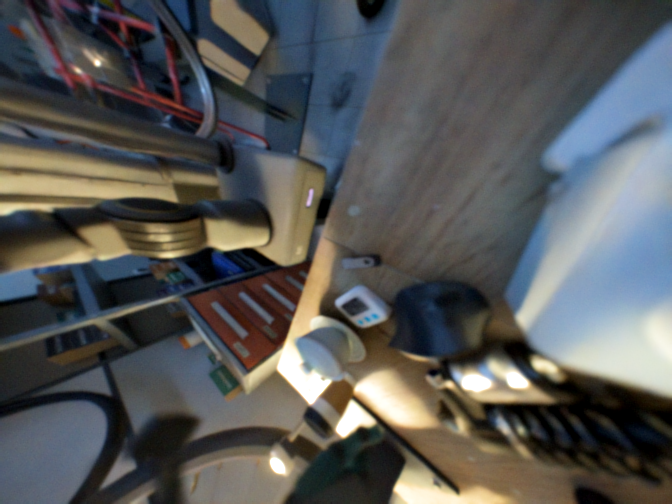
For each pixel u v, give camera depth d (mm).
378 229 179
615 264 59
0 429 590
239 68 1099
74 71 673
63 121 198
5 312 902
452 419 178
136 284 1266
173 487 79
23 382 699
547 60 87
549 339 78
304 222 342
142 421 685
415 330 145
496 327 152
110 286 1197
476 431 150
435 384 161
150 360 872
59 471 549
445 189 133
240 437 320
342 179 180
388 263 189
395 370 255
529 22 86
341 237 212
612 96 71
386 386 286
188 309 783
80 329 804
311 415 266
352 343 279
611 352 68
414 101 123
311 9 816
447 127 118
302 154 1177
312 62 907
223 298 887
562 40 83
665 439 93
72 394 616
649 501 138
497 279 137
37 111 184
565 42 83
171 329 1037
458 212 134
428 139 127
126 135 235
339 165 1053
